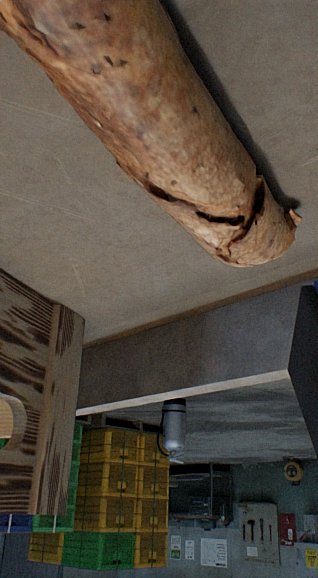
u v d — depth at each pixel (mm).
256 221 277
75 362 500
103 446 5056
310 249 382
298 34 213
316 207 331
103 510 4797
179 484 10275
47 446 442
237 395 4206
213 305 487
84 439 5301
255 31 212
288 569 8197
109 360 584
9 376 417
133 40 175
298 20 207
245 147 279
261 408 4677
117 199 328
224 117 240
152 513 5162
